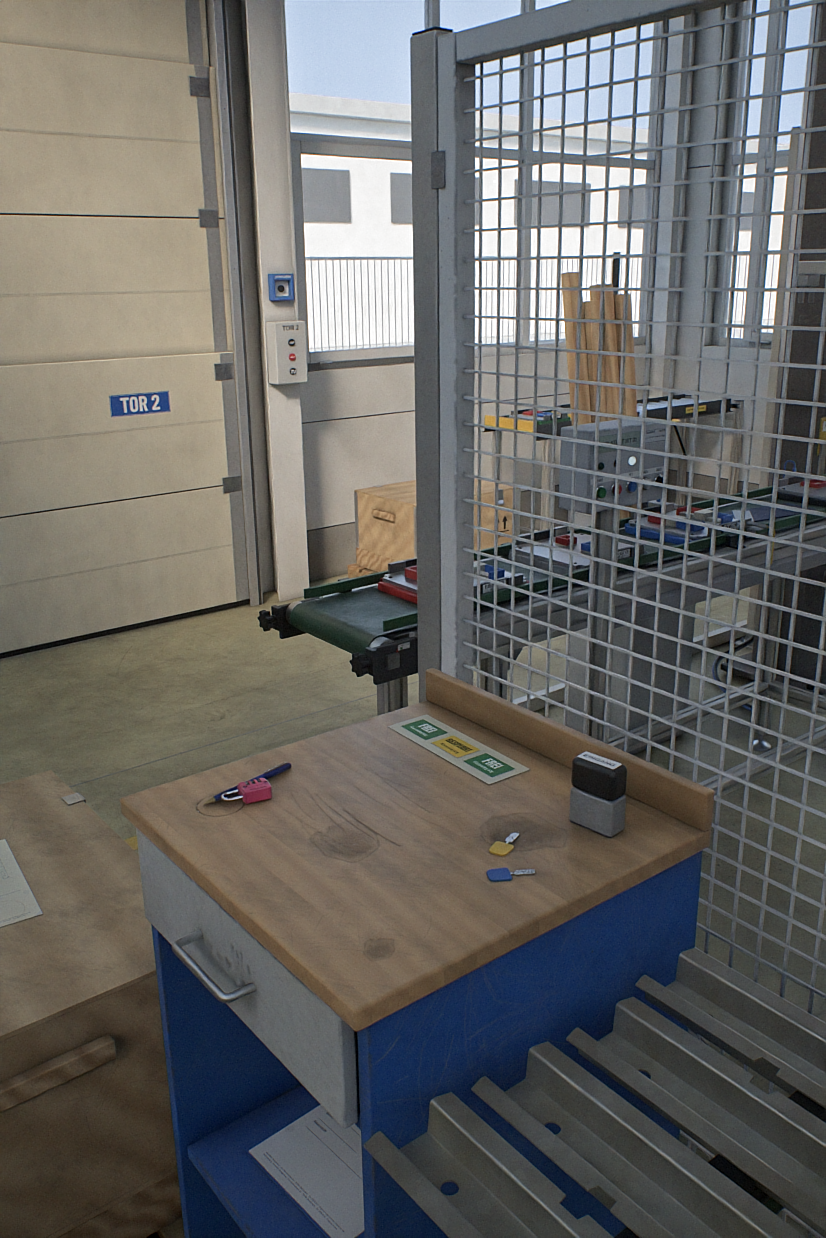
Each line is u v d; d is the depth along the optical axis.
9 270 4.513
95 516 4.958
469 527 1.689
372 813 1.277
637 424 2.309
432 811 1.280
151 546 5.171
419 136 1.552
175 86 4.762
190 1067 1.462
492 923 1.059
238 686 4.497
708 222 1.222
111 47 4.601
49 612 4.930
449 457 1.647
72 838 2.030
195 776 1.378
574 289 1.397
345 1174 1.436
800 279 3.288
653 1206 0.876
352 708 4.253
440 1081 1.048
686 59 6.695
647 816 1.261
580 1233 0.814
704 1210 0.857
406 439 6.186
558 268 1.417
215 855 1.190
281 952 1.034
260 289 5.326
